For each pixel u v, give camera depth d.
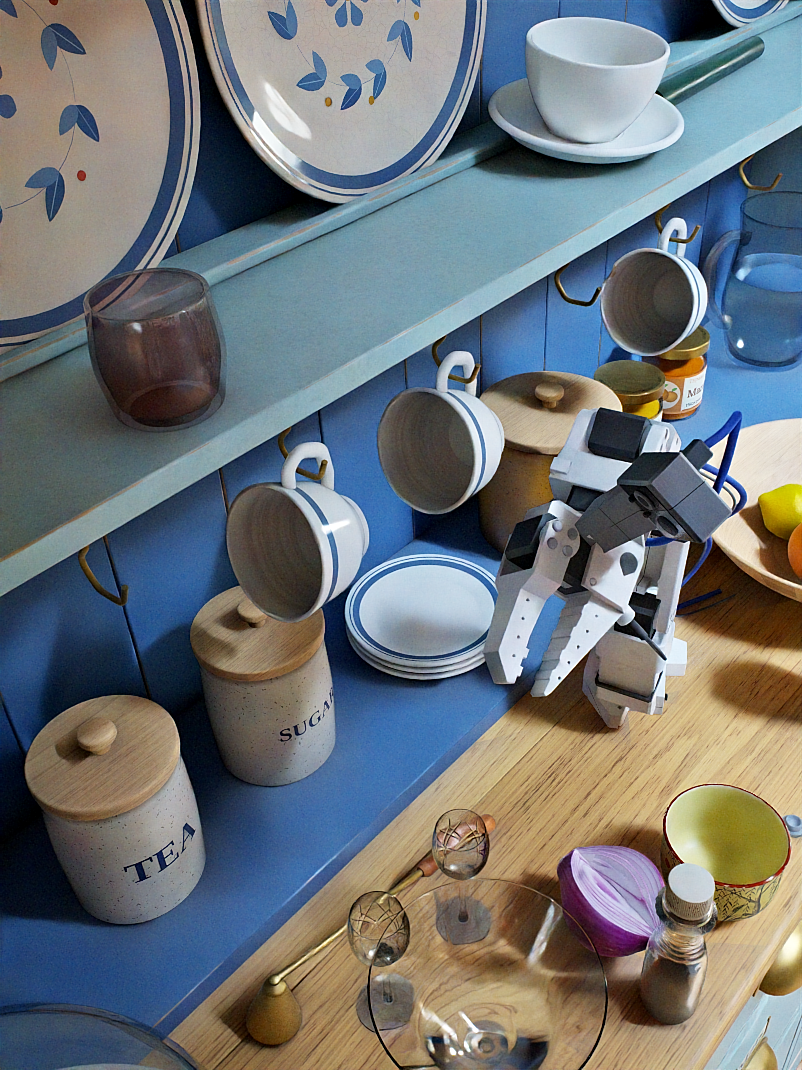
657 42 0.790
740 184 1.304
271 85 0.678
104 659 0.799
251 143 0.665
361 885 0.777
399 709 0.880
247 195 0.730
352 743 0.854
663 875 0.749
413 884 0.775
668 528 0.528
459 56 0.785
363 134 0.746
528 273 0.672
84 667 0.787
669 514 0.514
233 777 0.832
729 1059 0.922
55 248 0.601
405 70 0.760
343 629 0.960
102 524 0.487
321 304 0.633
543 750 0.868
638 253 0.874
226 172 0.709
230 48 0.642
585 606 0.570
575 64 0.742
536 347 1.093
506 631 0.550
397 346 0.600
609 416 0.604
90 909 0.730
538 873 0.778
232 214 0.726
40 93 0.572
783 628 0.967
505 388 1.007
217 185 0.707
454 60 0.784
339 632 0.957
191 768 0.842
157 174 0.629
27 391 0.566
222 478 0.820
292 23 0.678
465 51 0.787
